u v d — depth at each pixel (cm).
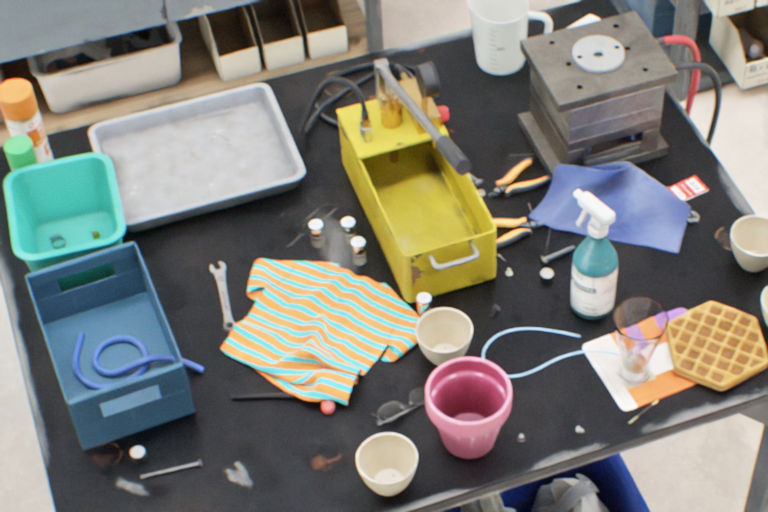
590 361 262.3
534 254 278.1
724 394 257.7
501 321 268.0
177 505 243.7
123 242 280.2
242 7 419.5
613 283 262.7
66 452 250.3
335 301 270.5
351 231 276.9
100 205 283.3
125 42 417.9
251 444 251.3
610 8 322.9
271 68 424.0
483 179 290.4
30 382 259.6
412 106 260.0
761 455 289.4
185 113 299.1
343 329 266.4
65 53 417.6
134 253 263.6
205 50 429.4
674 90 433.2
